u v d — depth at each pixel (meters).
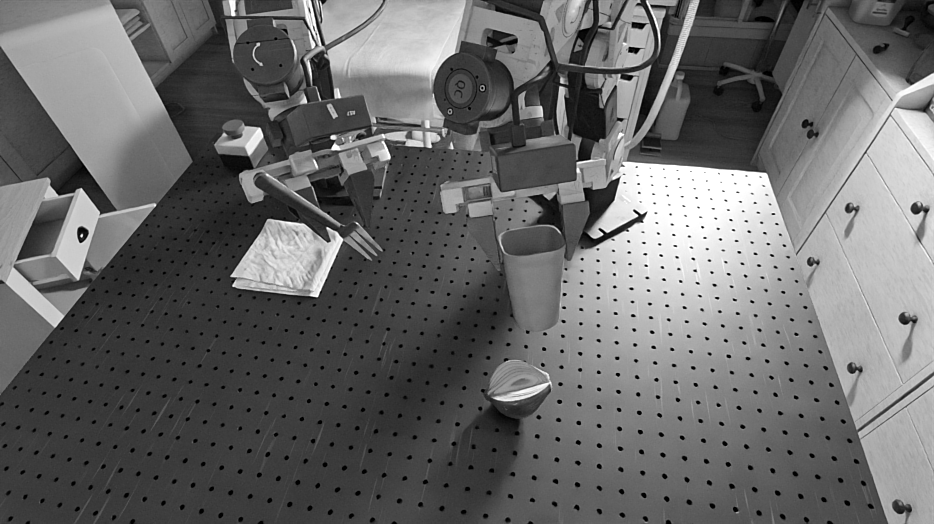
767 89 2.831
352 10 1.964
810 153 1.868
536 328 0.531
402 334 0.728
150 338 0.740
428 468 0.599
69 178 2.529
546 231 0.535
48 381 0.697
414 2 1.990
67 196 1.555
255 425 0.644
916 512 1.149
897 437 1.236
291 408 0.658
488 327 0.730
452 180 0.955
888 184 1.379
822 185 1.775
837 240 1.593
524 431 0.625
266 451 0.620
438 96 0.429
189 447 0.627
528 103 0.470
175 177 2.239
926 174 1.242
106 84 1.865
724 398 0.643
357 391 0.670
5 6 1.798
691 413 0.631
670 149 2.491
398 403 0.657
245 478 0.599
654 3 1.822
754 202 0.886
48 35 1.682
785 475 0.576
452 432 0.628
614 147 0.768
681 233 0.840
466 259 0.820
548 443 0.614
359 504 0.575
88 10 1.729
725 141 2.519
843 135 1.671
